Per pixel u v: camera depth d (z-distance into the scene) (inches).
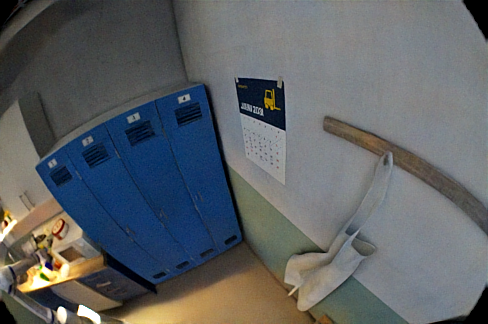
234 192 56.22
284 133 22.28
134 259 45.21
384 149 10.63
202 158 43.88
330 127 14.90
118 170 32.60
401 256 10.78
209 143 43.04
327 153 17.18
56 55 21.07
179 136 37.84
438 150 6.24
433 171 6.80
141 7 29.93
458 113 3.80
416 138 7.87
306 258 25.67
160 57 42.04
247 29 18.24
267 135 26.02
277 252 44.76
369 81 9.75
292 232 31.83
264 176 32.75
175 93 32.87
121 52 34.56
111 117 27.94
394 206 11.25
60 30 17.40
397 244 11.30
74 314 16.72
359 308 18.55
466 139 3.58
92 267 32.97
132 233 39.64
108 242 37.33
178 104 34.36
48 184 21.92
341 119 13.88
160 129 34.61
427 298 5.90
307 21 11.28
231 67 25.99
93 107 36.91
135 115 30.12
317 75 13.90
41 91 22.38
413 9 3.12
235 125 34.40
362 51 8.90
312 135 18.11
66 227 32.40
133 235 41.59
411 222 9.57
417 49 4.88
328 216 20.68
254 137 29.76
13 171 15.66
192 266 63.53
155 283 56.45
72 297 29.48
